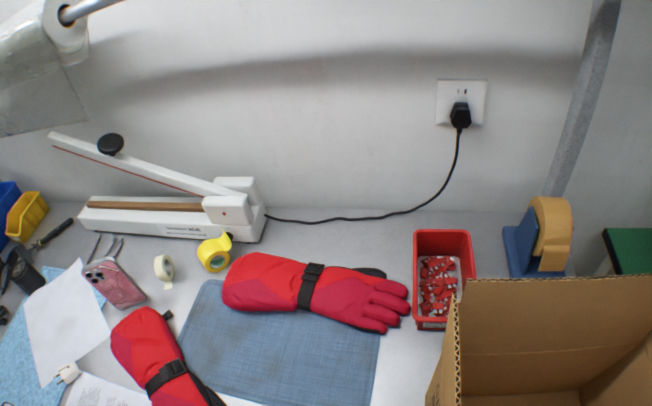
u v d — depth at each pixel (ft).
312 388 1.725
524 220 1.936
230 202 2.215
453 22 1.624
